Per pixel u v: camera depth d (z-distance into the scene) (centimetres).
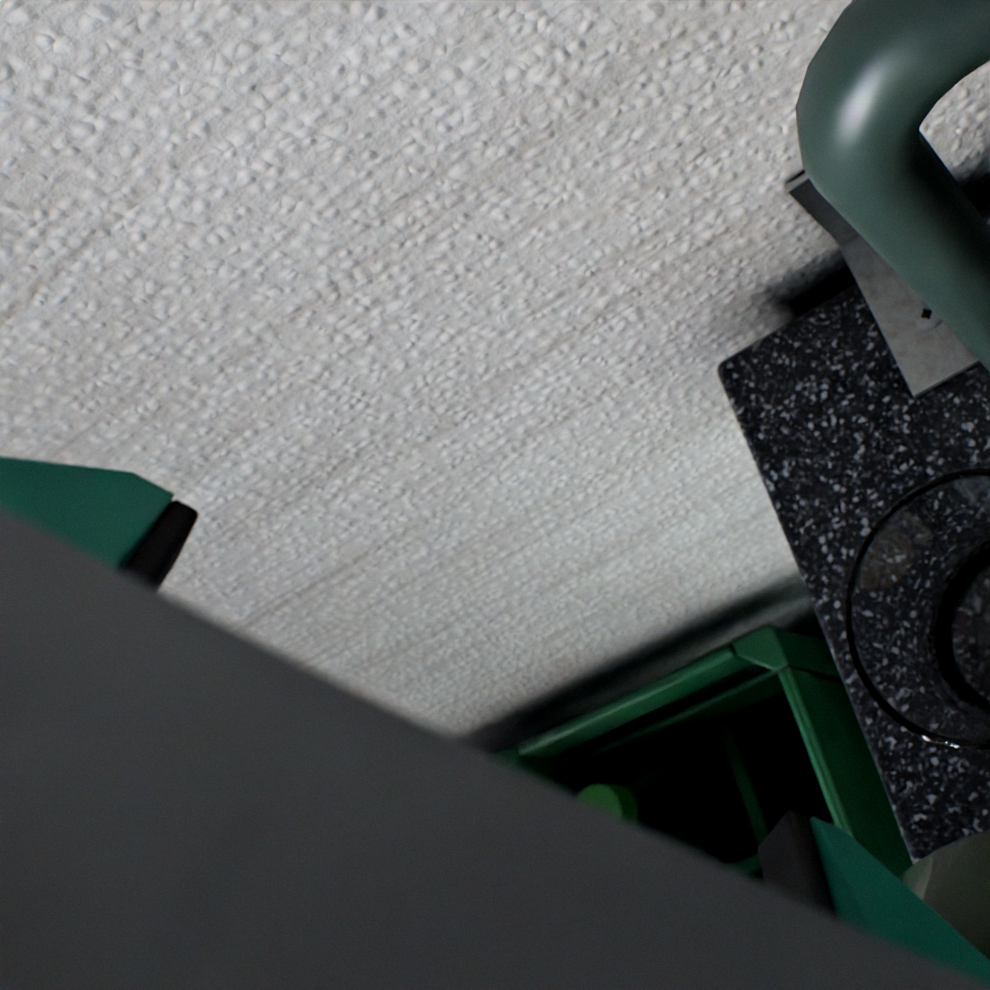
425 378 40.4
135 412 37.3
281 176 30.2
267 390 38.4
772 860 8.7
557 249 36.2
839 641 37.4
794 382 39.9
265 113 28.2
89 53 25.0
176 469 40.9
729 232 37.9
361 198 31.8
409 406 41.7
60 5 23.6
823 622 37.9
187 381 36.7
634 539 57.8
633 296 39.6
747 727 83.7
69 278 31.1
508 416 44.2
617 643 71.0
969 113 35.6
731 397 41.1
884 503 37.4
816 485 38.8
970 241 20.5
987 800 34.0
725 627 74.4
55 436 37.1
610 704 72.4
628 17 28.7
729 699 77.6
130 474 8.1
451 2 26.8
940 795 34.8
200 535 45.4
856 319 39.1
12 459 7.2
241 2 25.1
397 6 26.4
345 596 54.1
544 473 49.1
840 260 41.1
